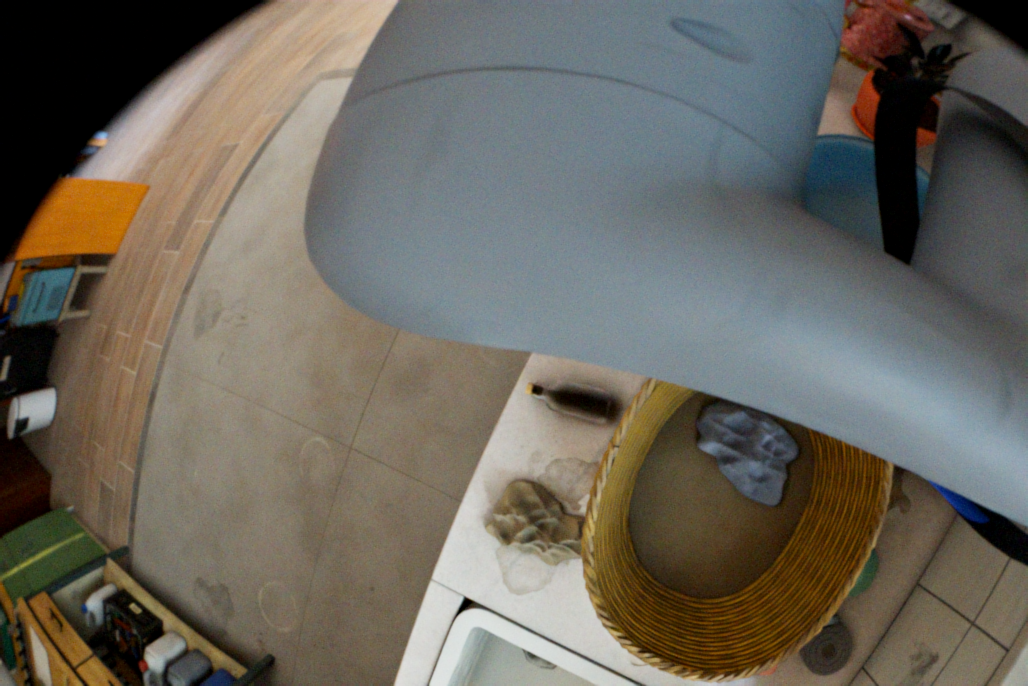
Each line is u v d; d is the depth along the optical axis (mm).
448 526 1532
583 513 626
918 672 563
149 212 885
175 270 1094
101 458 1409
